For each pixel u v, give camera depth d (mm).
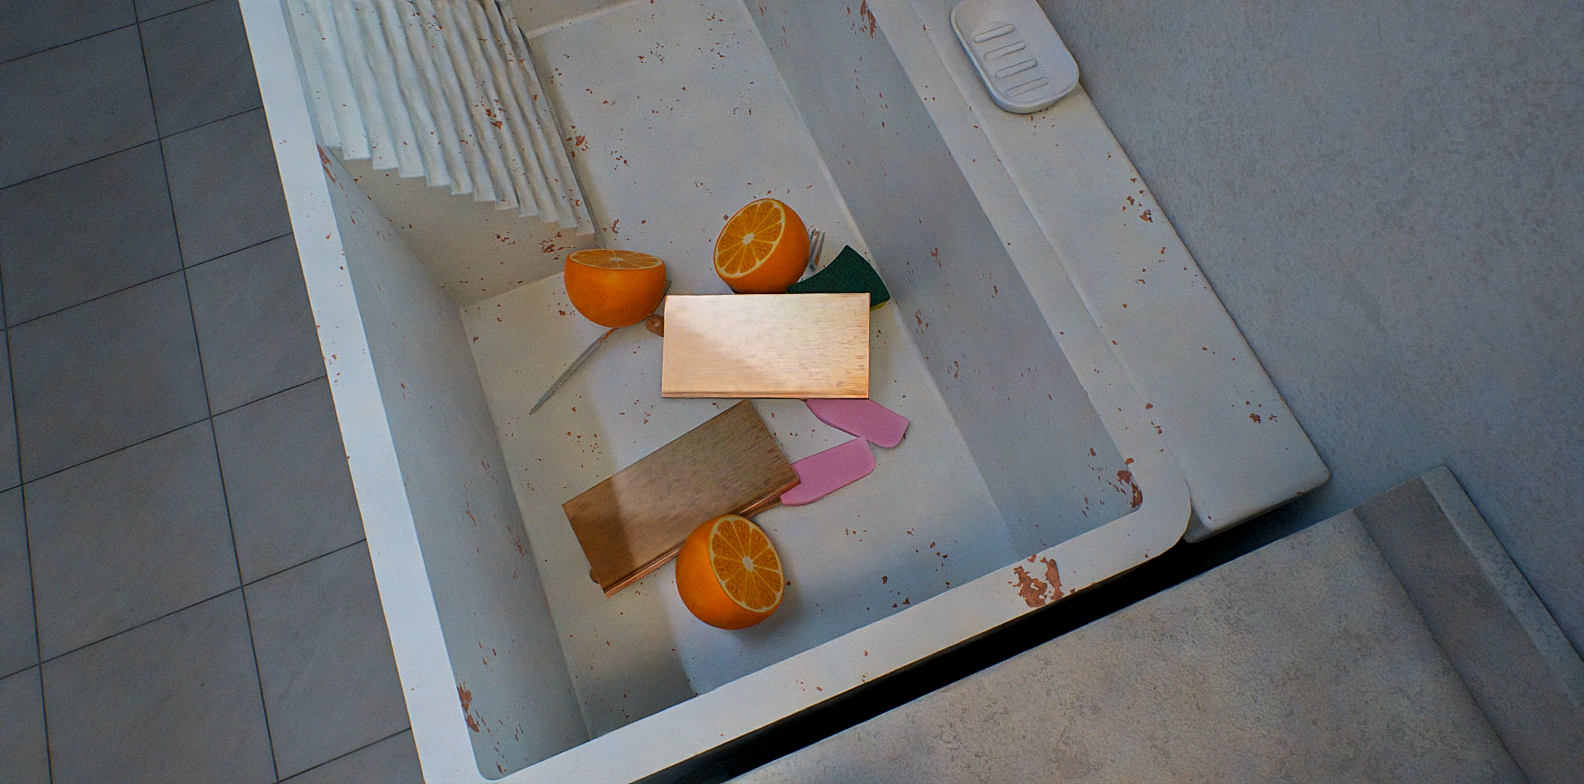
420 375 739
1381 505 536
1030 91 698
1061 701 527
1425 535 511
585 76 1093
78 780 1348
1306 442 601
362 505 597
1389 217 480
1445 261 457
